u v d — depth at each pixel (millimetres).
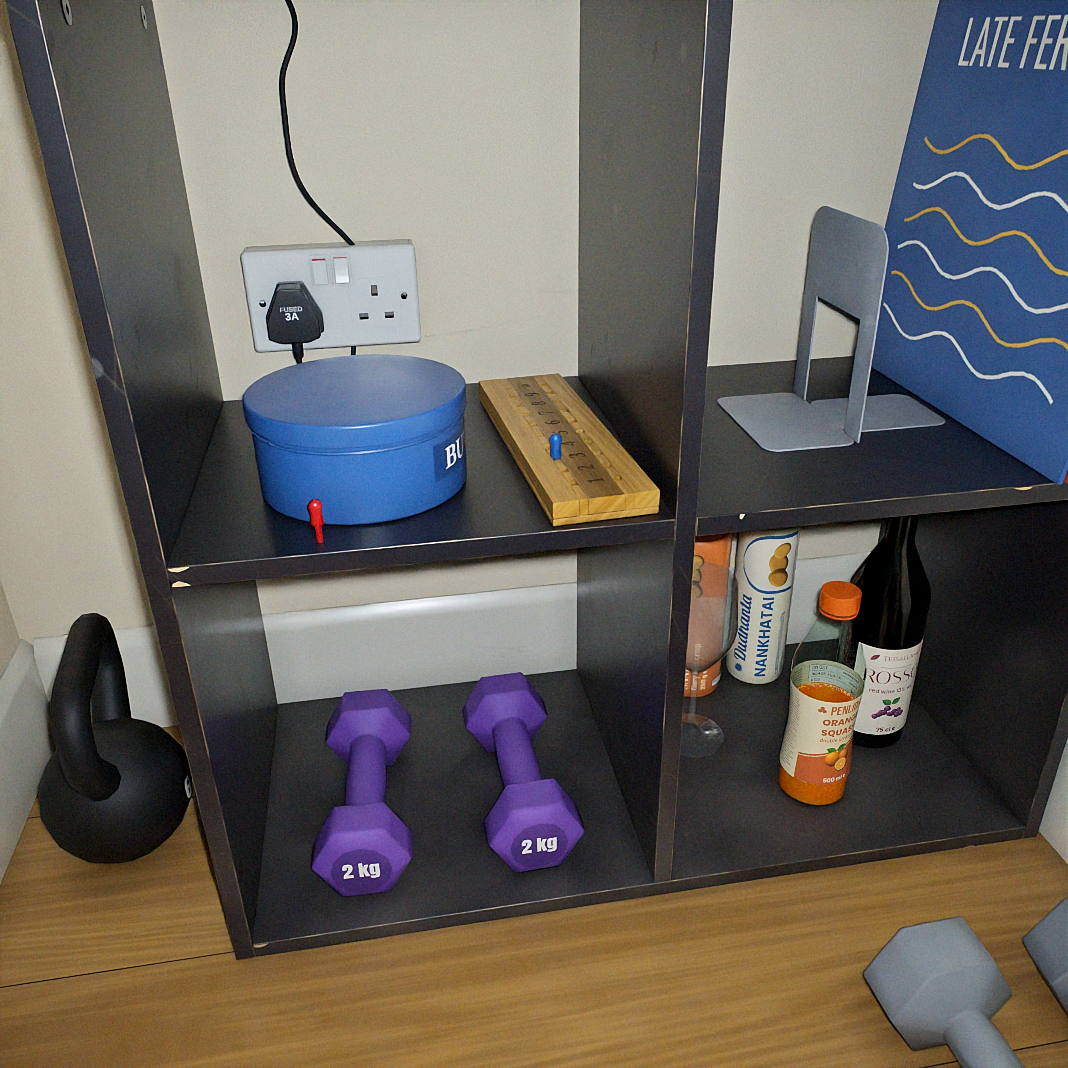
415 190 826
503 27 780
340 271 809
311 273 809
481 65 790
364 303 829
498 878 809
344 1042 695
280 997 728
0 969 754
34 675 950
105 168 539
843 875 824
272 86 770
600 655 932
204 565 596
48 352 835
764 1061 677
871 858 834
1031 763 835
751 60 824
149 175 650
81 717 732
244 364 869
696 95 525
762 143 858
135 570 944
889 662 894
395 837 775
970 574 897
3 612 924
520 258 868
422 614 1010
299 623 992
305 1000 726
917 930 675
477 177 830
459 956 758
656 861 789
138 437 555
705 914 790
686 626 683
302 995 729
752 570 980
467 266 863
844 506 659
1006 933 769
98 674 861
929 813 867
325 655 1012
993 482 683
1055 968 683
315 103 781
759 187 876
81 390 855
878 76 849
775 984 731
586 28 753
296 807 887
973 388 768
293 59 764
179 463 657
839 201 895
